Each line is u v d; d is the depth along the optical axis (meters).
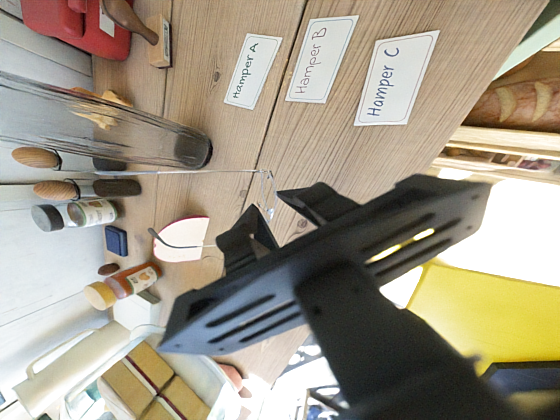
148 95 0.263
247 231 0.097
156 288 0.401
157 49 0.219
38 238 0.332
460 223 0.066
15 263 0.320
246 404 0.390
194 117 0.243
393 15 0.146
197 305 0.076
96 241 0.427
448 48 0.140
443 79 0.145
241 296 0.056
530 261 0.804
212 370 0.245
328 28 0.162
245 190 0.245
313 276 0.061
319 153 0.196
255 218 0.131
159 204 0.320
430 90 0.150
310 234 0.075
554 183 0.631
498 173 0.677
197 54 0.218
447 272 0.219
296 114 0.194
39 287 0.368
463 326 0.228
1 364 0.371
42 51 0.243
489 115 0.353
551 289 0.187
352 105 0.173
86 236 0.402
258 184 0.234
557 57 0.346
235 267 0.079
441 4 0.135
